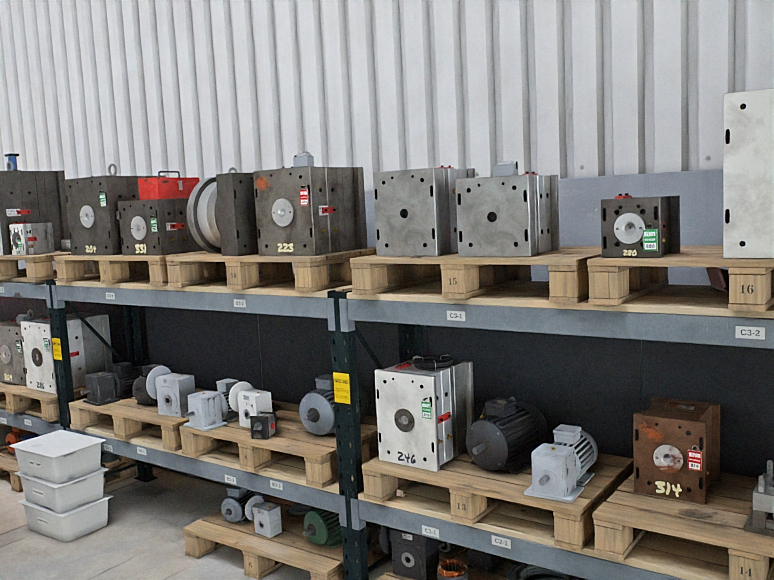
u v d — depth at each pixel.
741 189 2.225
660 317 2.378
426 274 3.409
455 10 3.498
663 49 2.964
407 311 2.955
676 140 2.977
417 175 2.928
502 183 2.731
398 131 3.752
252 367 4.404
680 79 2.941
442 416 3.080
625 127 3.088
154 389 4.117
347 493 3.262
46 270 4.565
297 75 4.121
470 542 2.913
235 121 4.443
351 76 3.922
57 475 4.065
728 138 2.268
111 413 4.206
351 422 3.198
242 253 3.565
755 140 2.188
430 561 3.227
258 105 4.339
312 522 3.565
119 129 5.072
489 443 2.947
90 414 4.469
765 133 2.171
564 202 3.251
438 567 3.107
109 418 4.573
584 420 3.219
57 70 5.413
